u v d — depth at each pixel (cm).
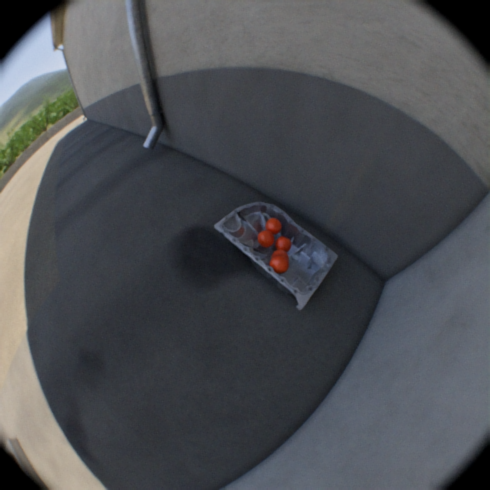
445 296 22.6
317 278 54.5
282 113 48.6
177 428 37.3
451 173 20.4
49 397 28.7
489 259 10.5
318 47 22.9
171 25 29.9
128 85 88.5
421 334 24.8
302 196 71.3
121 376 44.9
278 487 16.0
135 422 36.0
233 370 49.4
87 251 72.0
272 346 53.3
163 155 114.3
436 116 15.4
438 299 24.8
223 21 25.1
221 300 61.5
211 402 43.5
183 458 30.4
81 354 46.2
